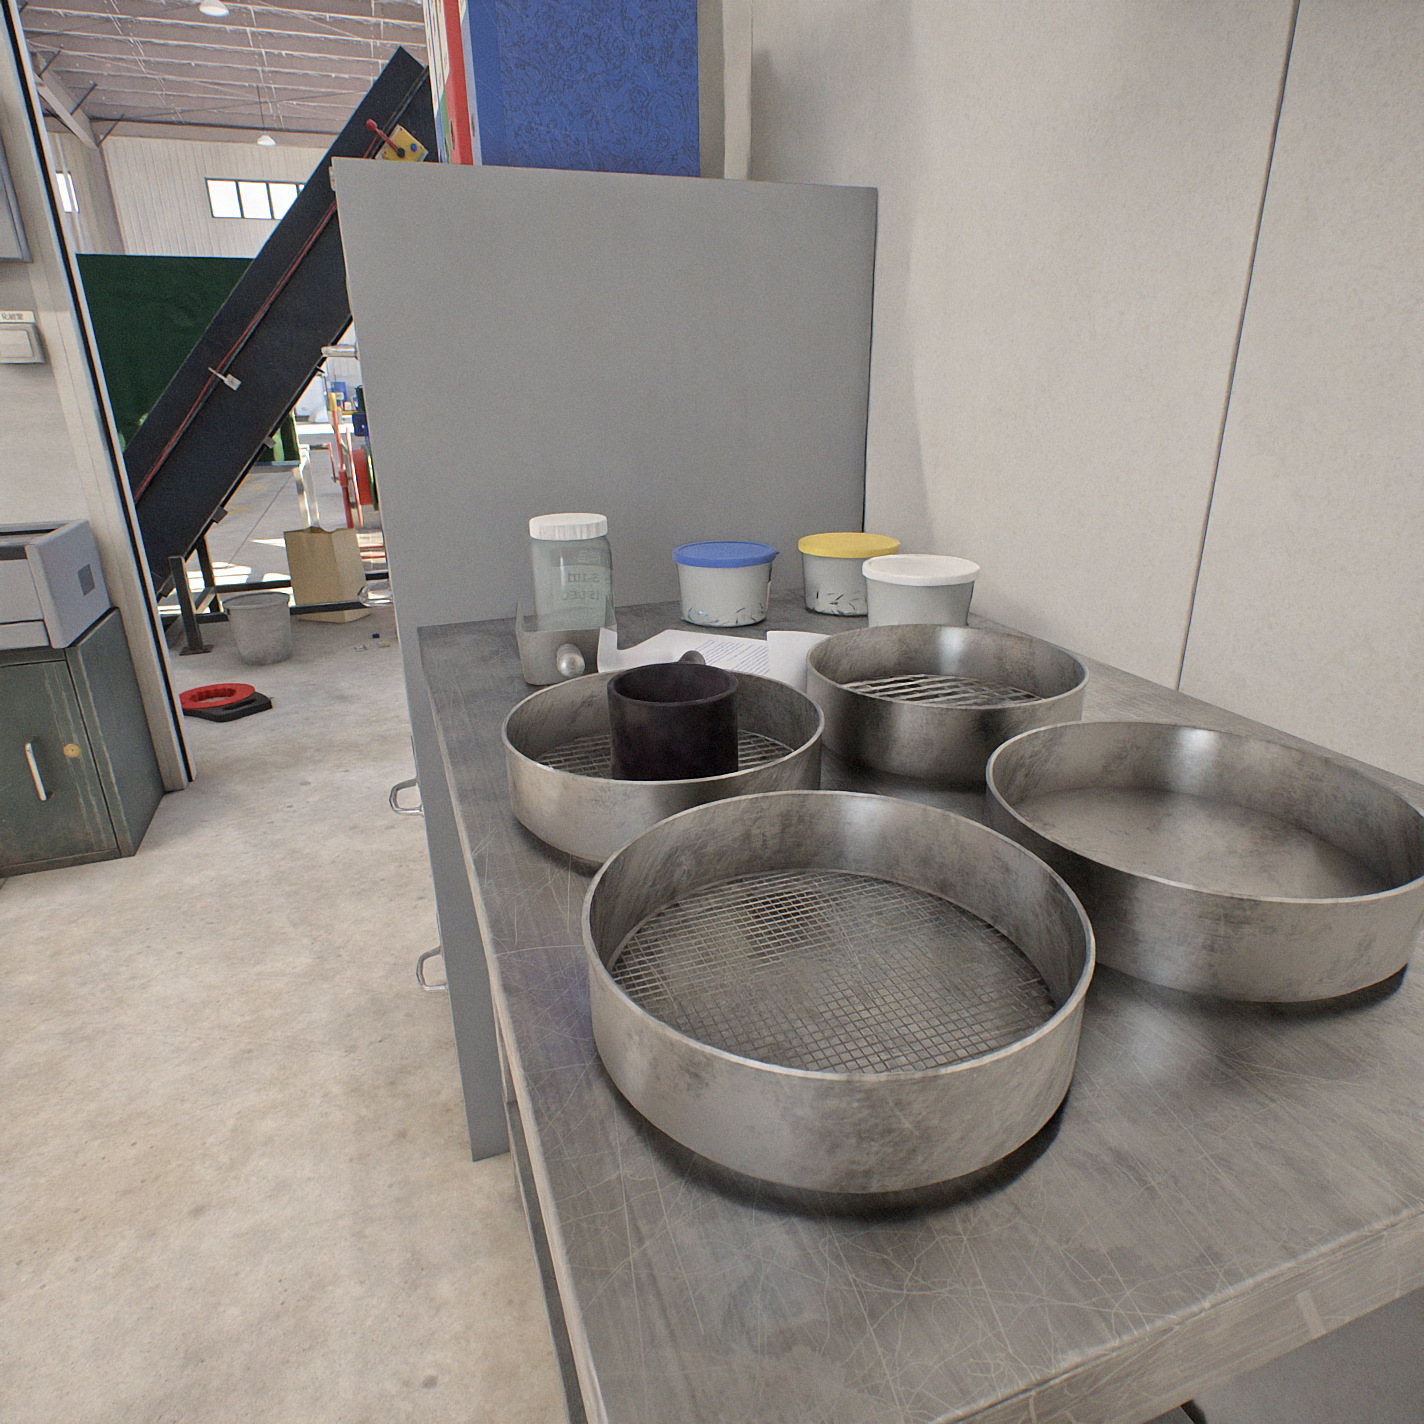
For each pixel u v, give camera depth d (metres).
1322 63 0.593
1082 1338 0.257
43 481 2.259
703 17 1.511
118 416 4.239
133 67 21.682
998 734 0.588
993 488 0.966
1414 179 0.552
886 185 1.078
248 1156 1.368
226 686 3.366
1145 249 0.743
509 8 0.946
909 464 1.111
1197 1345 0.272
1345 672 0.633
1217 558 0.718
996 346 0.931
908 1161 0.292
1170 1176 0.308
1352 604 0.622
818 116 1.204
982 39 0.890
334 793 2.562
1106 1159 0.315
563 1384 0.863
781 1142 0.293
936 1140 0.291
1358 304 0.592
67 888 2.103
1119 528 0.809
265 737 2.973
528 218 0.970
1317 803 0.503
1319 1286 0.288
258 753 2.846
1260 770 0.527
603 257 1.008
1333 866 0.474
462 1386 1.051
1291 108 0.616
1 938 1.917
